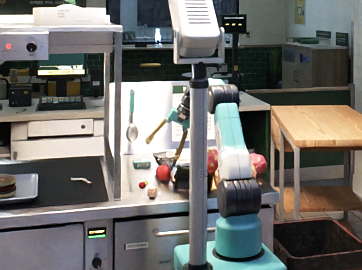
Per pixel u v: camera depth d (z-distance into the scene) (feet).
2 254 6.841
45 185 7.945
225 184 6.312
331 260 8.173
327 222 9.589
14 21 9.039
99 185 7.961
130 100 9.605
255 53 37.823
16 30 7.038
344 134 10.107
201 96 5.951
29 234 6.925
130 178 8.331
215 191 7.766
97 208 7.088
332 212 16.102
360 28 17.554
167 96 9.879
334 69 29.626
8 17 9.015
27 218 6.860
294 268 8.064
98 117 13.611
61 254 7.027
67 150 13.442
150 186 7.501
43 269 6.969
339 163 17.736
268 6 38.096
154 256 7.314
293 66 31.600
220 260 6.223
